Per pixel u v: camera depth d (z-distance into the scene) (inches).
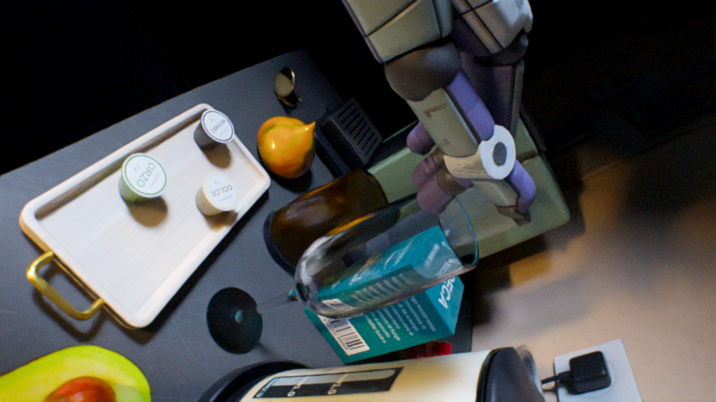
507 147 4.50
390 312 13.49
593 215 22.99
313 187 19.10
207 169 13.66
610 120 29.85
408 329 13.55
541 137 17.18
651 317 15.00
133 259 9.99
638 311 15.68
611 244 20.04
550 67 54.59
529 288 21.79
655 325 14.59
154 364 9.45
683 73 26.30
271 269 14.58
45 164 9.05
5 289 7.37
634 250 18.55
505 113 4.75
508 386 6.37
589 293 18.47
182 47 63.91
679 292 14.95
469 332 21.30
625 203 21.77
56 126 40.45
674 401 11.90
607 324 16.30
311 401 8.17
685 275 15.36
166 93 57.19
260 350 12.54
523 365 7.40
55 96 41.58
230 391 10.27
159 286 10.33
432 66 3.75
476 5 3.66
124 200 10.44
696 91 23.39
